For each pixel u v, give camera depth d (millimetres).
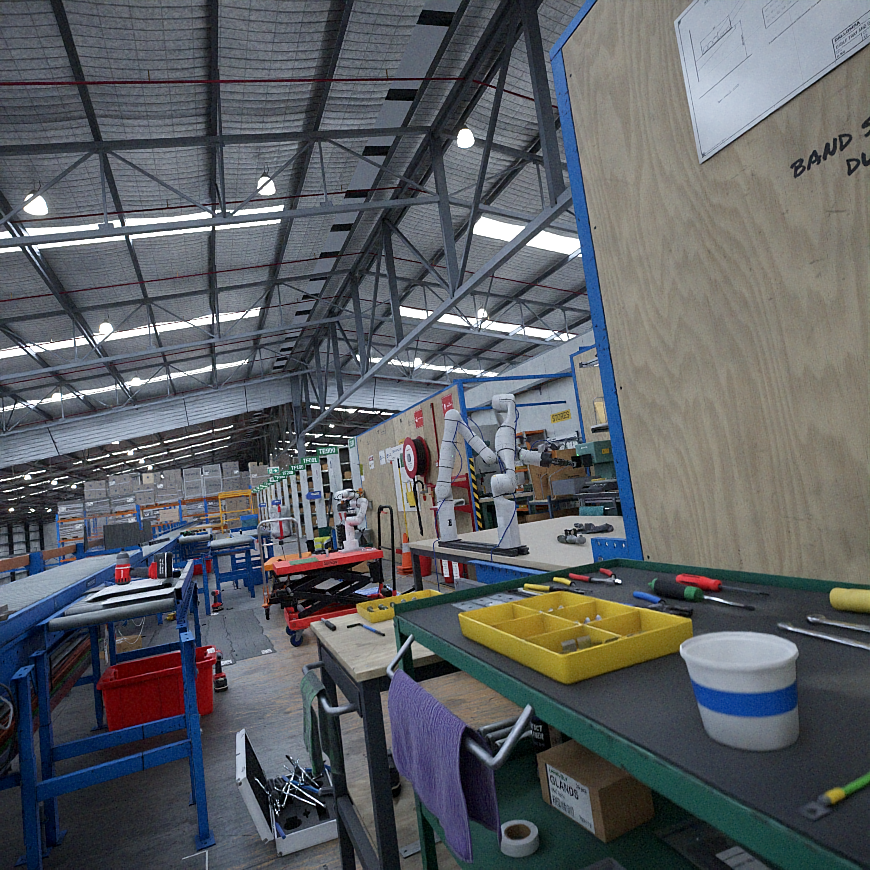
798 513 980
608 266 1369
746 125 1003
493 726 1750
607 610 879
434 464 7055
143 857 1923
